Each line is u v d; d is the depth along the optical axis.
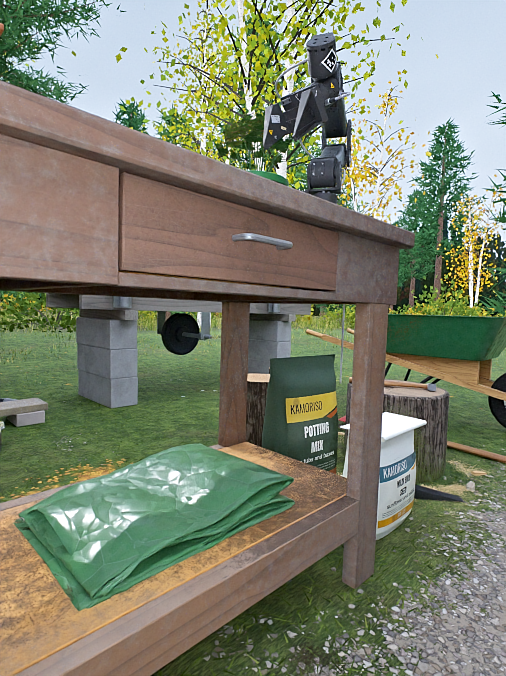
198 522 0.753
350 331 3.346
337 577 1.009
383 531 1.168
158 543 0.675
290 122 0.910
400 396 1.590
